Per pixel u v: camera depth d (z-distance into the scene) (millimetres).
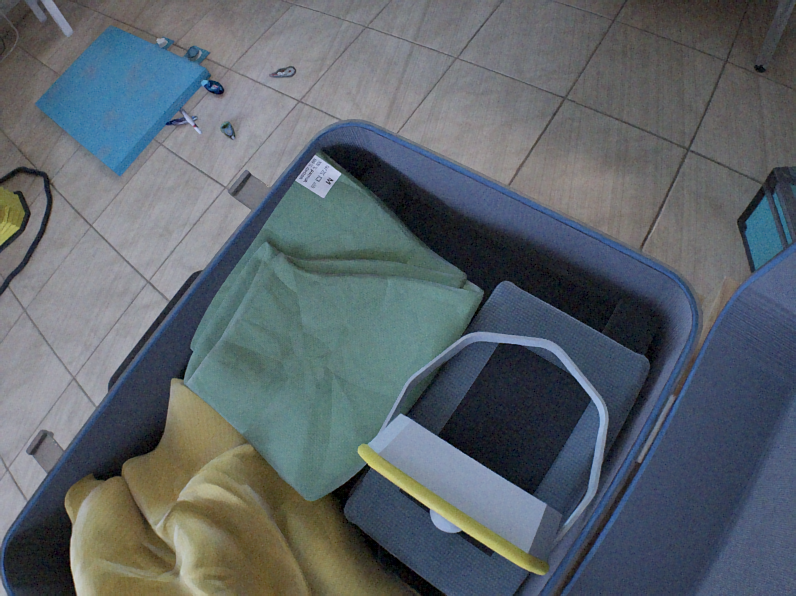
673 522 331
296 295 568
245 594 407
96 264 1439
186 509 454
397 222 593
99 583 401
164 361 550
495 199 532
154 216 1466
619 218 1124
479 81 1405
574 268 544
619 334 499
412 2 1626
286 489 484
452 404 469
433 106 1402
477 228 628
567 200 1177
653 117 1220
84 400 1236
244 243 575
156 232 1436
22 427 1241
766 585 234
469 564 398
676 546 323
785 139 1098
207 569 393
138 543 462
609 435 423
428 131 1366
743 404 356
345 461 446
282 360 533
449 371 485
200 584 383
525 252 595
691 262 1034
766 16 1276
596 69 1330
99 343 1310
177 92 1643
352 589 415
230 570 406
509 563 391
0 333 1415
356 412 473
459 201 595
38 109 1908
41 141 1798
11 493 1153
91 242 1485
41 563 487
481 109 1358
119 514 468
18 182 1725
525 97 1342
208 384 536
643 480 350
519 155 1265
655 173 1151
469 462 370
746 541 288
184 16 1921
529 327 485
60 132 1788
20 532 462
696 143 1157
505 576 387
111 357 1278
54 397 1262
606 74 1315
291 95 1555
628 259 454
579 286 571
